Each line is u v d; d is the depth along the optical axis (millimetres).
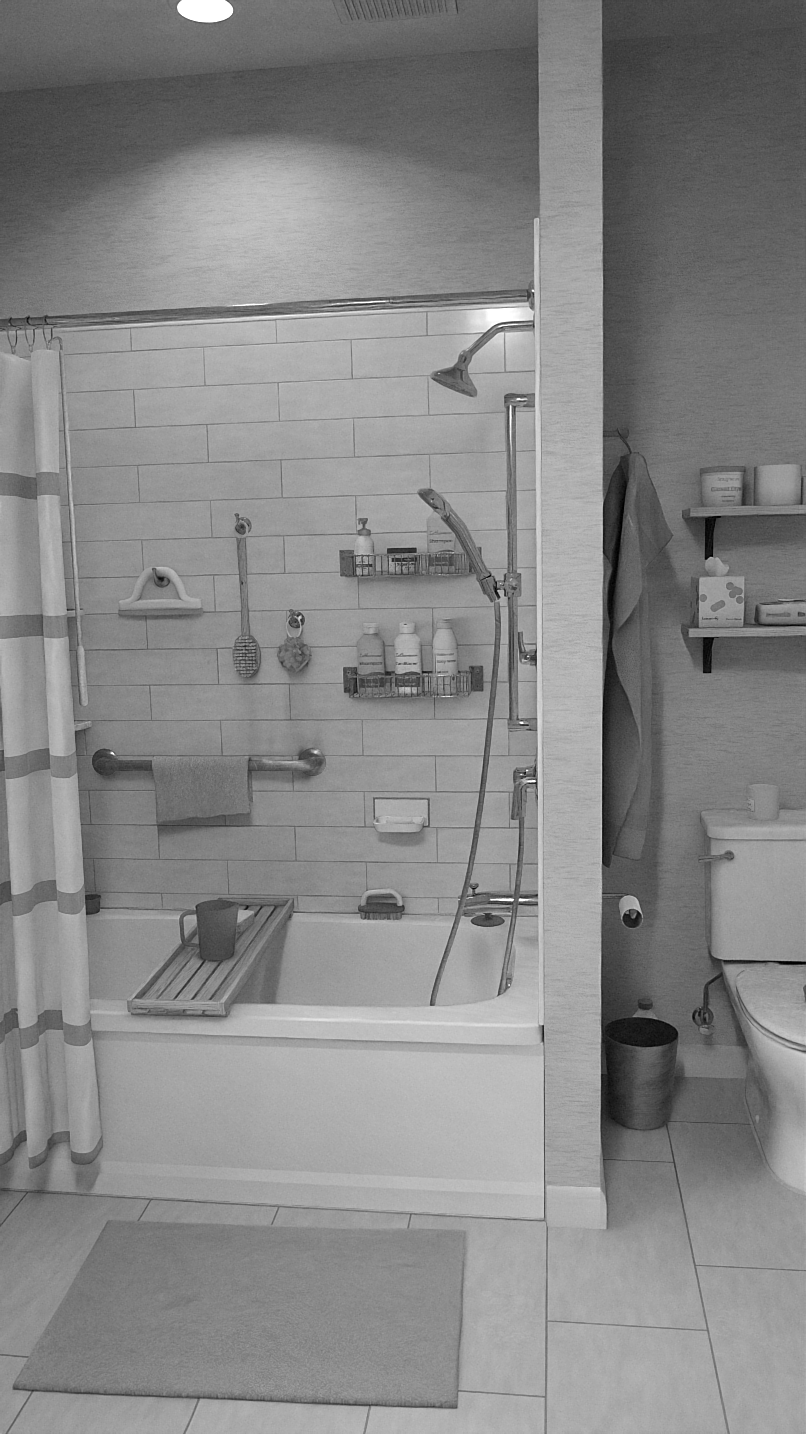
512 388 2959
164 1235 2461
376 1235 2444
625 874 3123
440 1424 1913
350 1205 2558
